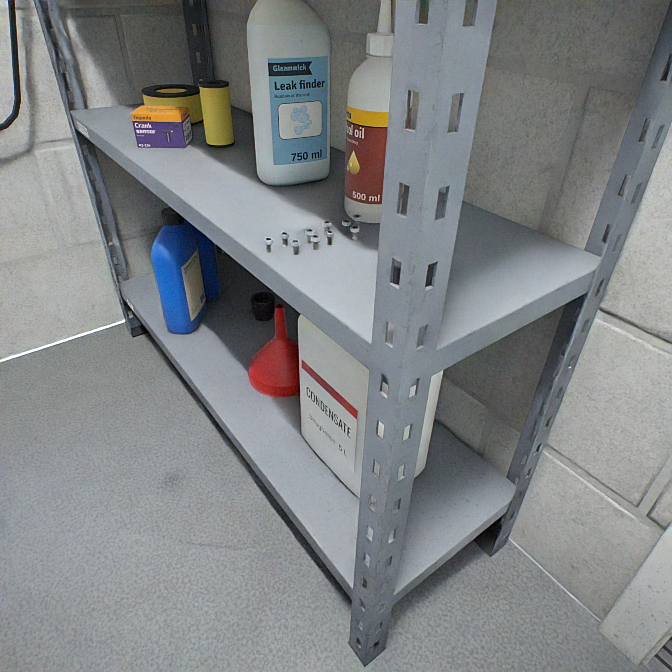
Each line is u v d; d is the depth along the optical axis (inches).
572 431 25.54
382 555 20.33
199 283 40.63
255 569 30.66
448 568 31.02
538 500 29.21
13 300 43.99
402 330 13.66
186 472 36.37
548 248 21.06
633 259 20.13
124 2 38.47
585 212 21.03
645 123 18.14
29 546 31.54
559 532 28.75
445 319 16.59
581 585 28.81
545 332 24.76
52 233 43.30
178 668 26.30
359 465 26.50
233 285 47.00
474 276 18.98
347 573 24.92
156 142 30.81
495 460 31.01
